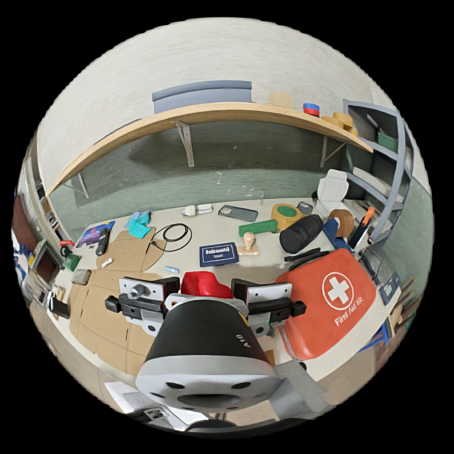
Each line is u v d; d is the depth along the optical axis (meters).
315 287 0.185
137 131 0.237
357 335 0.111
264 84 0.278
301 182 0.579
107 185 0.483
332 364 0.089
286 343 0.148
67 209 0.486
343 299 0.147
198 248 0.395
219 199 0.618
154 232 0.464
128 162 0.441
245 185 0.581
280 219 0.404
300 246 0.296
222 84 0.171
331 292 0.167
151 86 0.239
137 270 0.330
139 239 0.438
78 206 0.504
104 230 0.450
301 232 0.304
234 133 0.429
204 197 0.605
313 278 0.200
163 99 0.180
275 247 0.375
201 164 0.504
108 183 0.478
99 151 0.240
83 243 0.435
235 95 0.194
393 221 0.330
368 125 0.255
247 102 0.207
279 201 0.587
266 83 0.273
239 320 0.054
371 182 0.318
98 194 0.499
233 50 0.149
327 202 0.504
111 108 0.244
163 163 0.478
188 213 0.508
